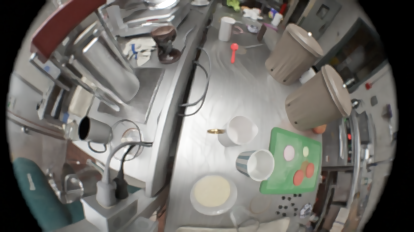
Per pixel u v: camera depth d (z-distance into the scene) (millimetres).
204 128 357
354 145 381
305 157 317
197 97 388
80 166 303
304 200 267
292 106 346
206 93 390
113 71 228
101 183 97
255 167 310
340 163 523
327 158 762
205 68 429
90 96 381
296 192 274
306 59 250
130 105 356
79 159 1026
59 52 408
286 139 339
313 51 204
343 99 136
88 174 312
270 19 703
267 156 257
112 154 123
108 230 57
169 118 297
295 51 261
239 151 338
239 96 396
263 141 349
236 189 301
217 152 336
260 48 499
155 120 360
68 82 968
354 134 393
